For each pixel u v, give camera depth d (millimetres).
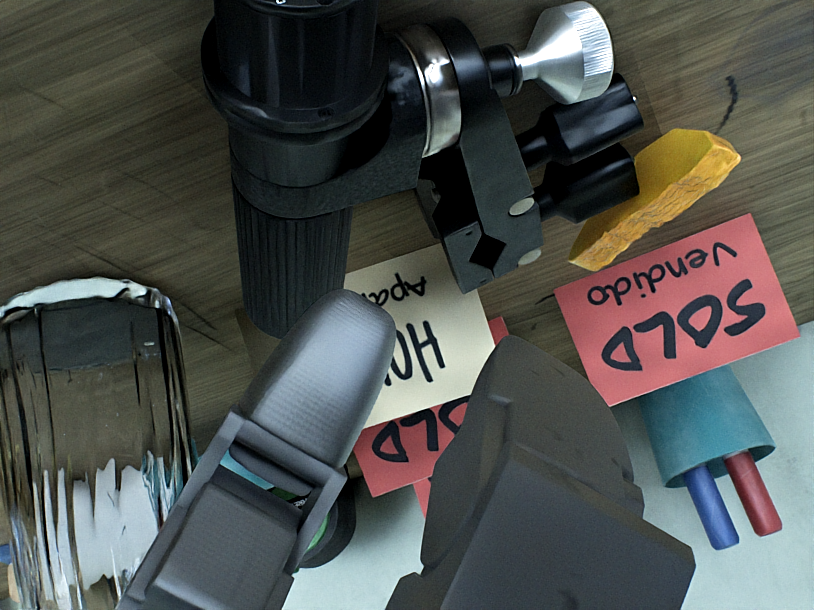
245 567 168
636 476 705
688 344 513
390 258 442
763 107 411
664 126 403
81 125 305
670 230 498
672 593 110
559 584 107
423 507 649
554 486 109
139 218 359
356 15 232
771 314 505
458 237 346
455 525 114
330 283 341
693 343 512
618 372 520
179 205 359
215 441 182
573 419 138
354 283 442
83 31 270
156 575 161
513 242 367
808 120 432
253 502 183
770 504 605
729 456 622
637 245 504
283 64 238
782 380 704
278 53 235
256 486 188
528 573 106
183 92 304
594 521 110
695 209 484
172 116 313
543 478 109
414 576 118
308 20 225
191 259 396
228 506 174
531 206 348
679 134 388
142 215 358
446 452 136
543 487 109
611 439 141
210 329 457
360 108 255
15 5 256
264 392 183
